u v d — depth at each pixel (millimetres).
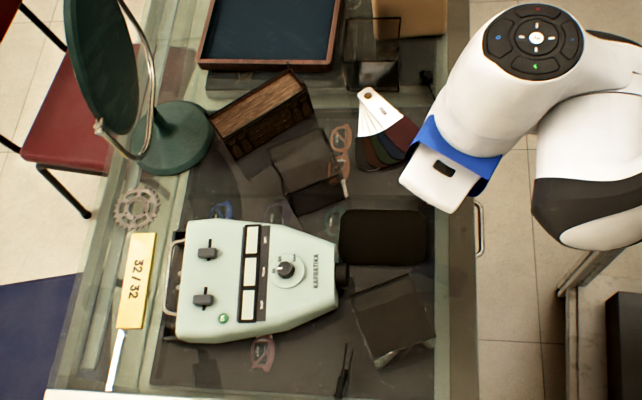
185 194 1042
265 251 706
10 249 1888
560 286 1529
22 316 1298
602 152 432
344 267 699
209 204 1053
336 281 696
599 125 441
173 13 1012
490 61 423
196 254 719
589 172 430
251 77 1155
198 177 1080
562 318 1541
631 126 437
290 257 698
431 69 1098
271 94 808
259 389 883
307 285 686
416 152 546
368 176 1027
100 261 825
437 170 543
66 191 1706
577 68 416
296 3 932
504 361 1520
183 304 695
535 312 1558
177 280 981
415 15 833
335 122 1083
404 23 849
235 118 801
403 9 822
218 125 801
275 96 806
